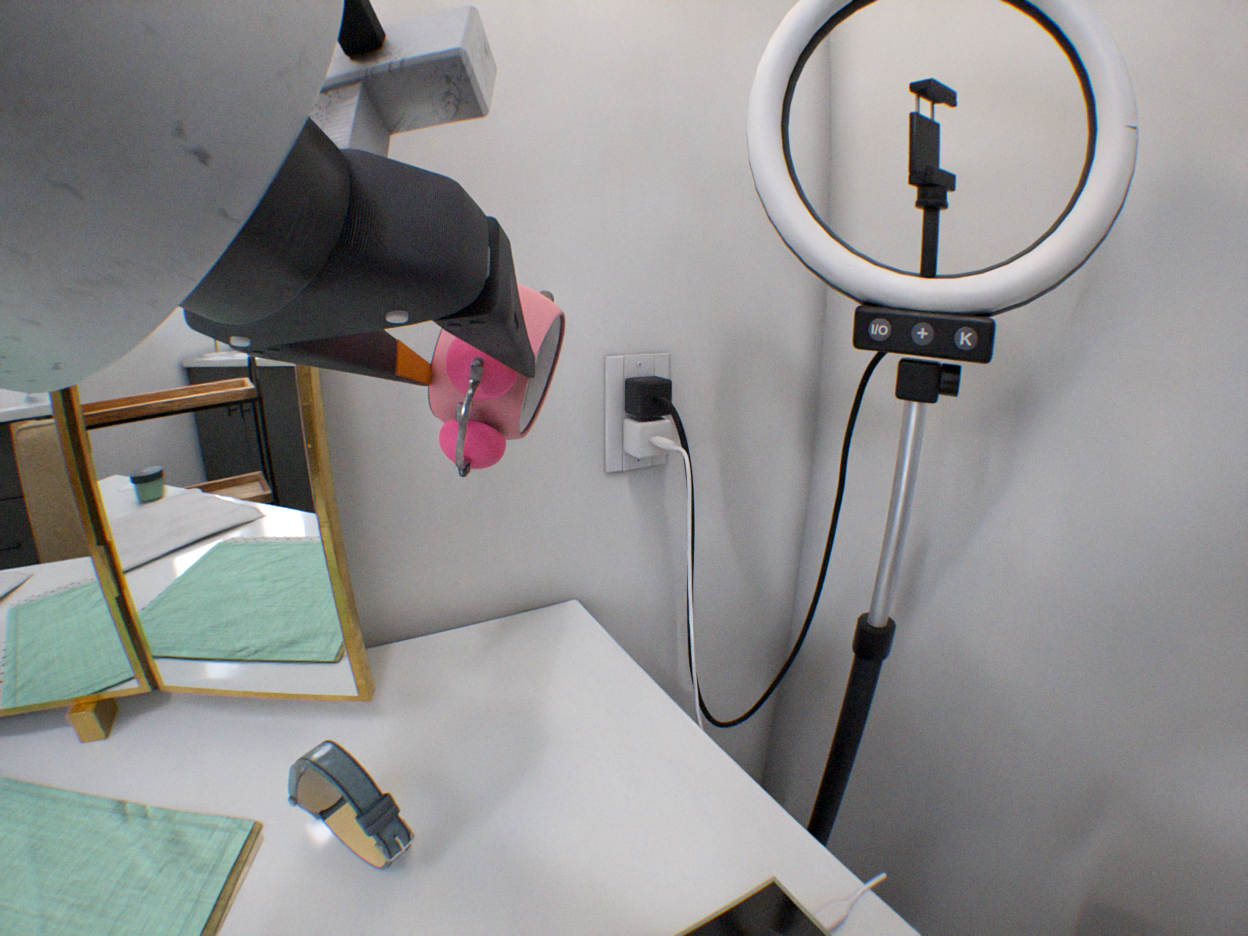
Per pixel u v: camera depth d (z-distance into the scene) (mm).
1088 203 277
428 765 351
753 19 503
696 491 628
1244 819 283
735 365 609
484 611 534
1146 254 338
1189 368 324
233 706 381
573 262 487
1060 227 296
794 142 571
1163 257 327
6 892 185
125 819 256
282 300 106
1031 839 462
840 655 707
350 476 438
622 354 537
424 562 490
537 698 428
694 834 304
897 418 591
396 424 448
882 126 532
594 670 465
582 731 393
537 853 289
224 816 279
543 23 409
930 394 369
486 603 533
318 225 100
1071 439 421
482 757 363
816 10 326
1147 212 330
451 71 128
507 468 508
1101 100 256
